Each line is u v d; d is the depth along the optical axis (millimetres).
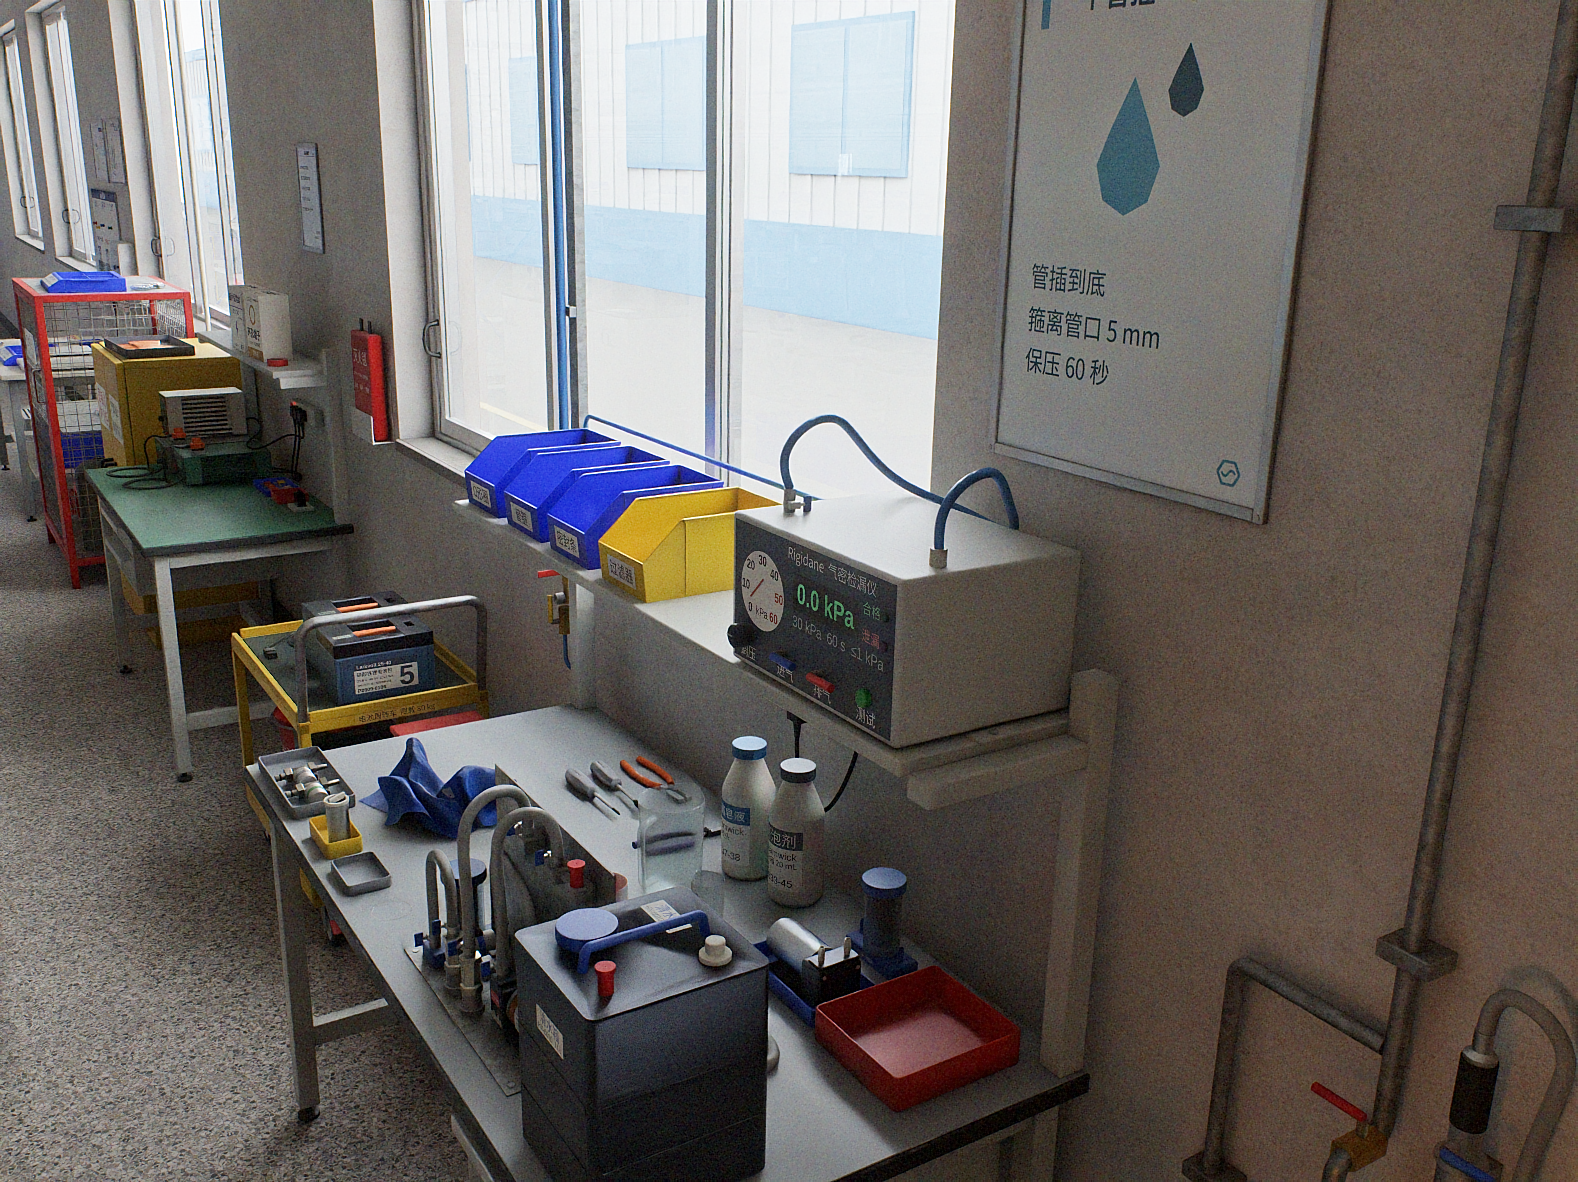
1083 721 1654
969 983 2079
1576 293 1203
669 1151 1521
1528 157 1221
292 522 4368
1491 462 1245
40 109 9944
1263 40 1423
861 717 1616
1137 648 1695
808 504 1795
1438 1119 1435
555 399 3336
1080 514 1745
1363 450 1397
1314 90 1377
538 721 2876
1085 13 1617
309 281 4585
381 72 3734
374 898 2181
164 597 4151
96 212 8205
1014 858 1949
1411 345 1338
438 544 3860
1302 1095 1579
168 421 4987
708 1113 1538
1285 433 1472
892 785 2175
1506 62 1225
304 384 4187
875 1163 1630
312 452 4866
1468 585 1280
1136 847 1745
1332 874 1502
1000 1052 1786
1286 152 1419
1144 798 1721
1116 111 1599
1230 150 1475
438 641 3730
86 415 6403
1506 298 1254
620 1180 1496
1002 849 1969
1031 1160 1833
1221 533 1562
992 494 1879
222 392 5075
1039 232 1729
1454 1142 1331
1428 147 1296
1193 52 1497
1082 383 1704
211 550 4193
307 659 3622
